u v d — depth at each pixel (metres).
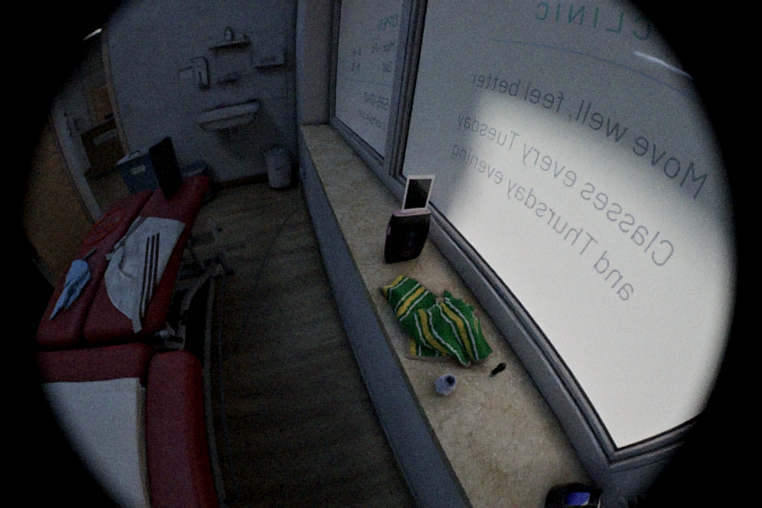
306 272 1.413
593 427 0.200
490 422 0.274
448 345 0.336
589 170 0.212
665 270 0.133
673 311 0.122
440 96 0.446
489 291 0.412
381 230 0.587
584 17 0.120
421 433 0.411
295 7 1.209
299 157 2.181
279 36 1.353
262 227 1.694
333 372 0.986
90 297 0.394
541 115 0.253
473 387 0.317
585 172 0.218
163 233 0.617
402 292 0.421
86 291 0.389
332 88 1.212
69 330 0.282
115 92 0.922
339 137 1.173
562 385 0.265
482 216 0.428
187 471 0.205
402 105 0.561
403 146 0.638
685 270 0.108
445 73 0.405
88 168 2.867
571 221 0.255
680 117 0.077
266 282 1.320
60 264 0.881
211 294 1.050
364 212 0.640
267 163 1.952
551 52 0.192
